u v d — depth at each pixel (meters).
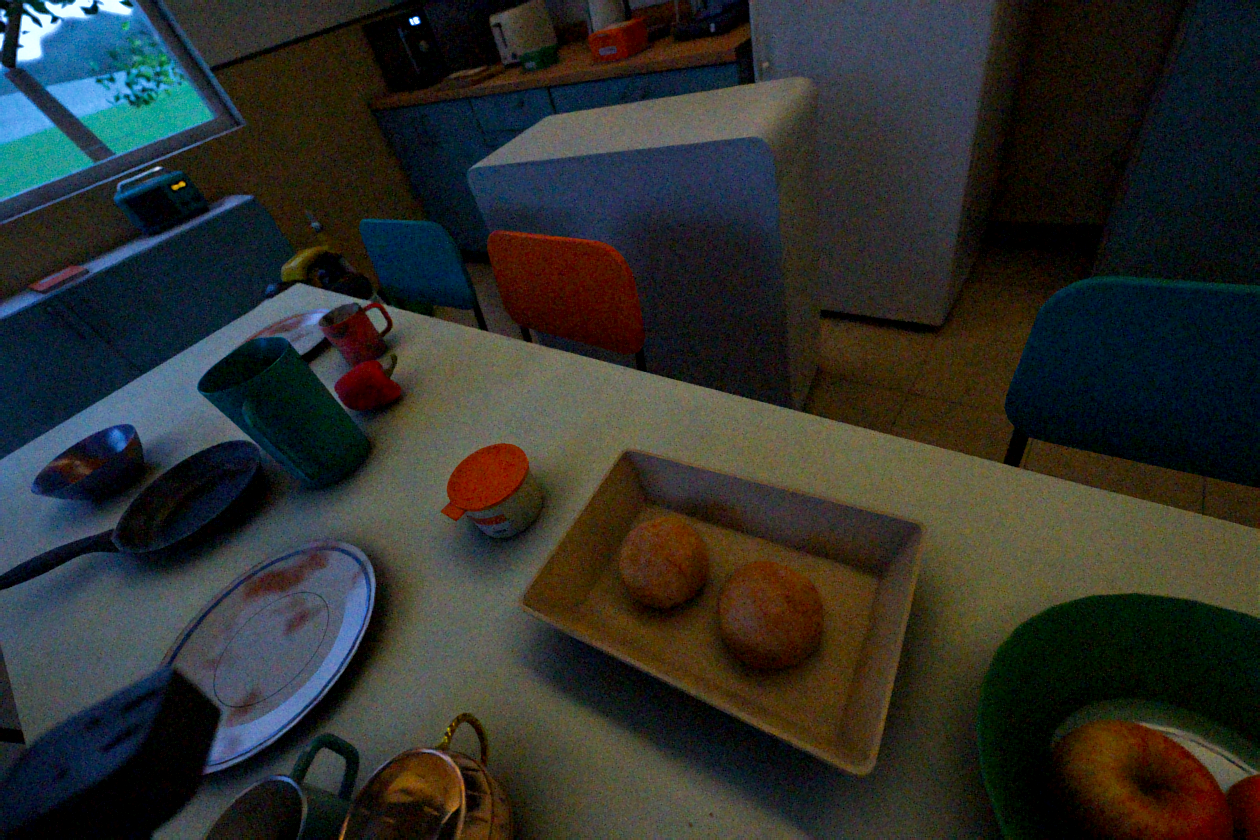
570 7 2.390
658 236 1.264
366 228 1.332
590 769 0.421
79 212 2.016
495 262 1.090
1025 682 0.357
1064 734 0.358
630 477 0.585
